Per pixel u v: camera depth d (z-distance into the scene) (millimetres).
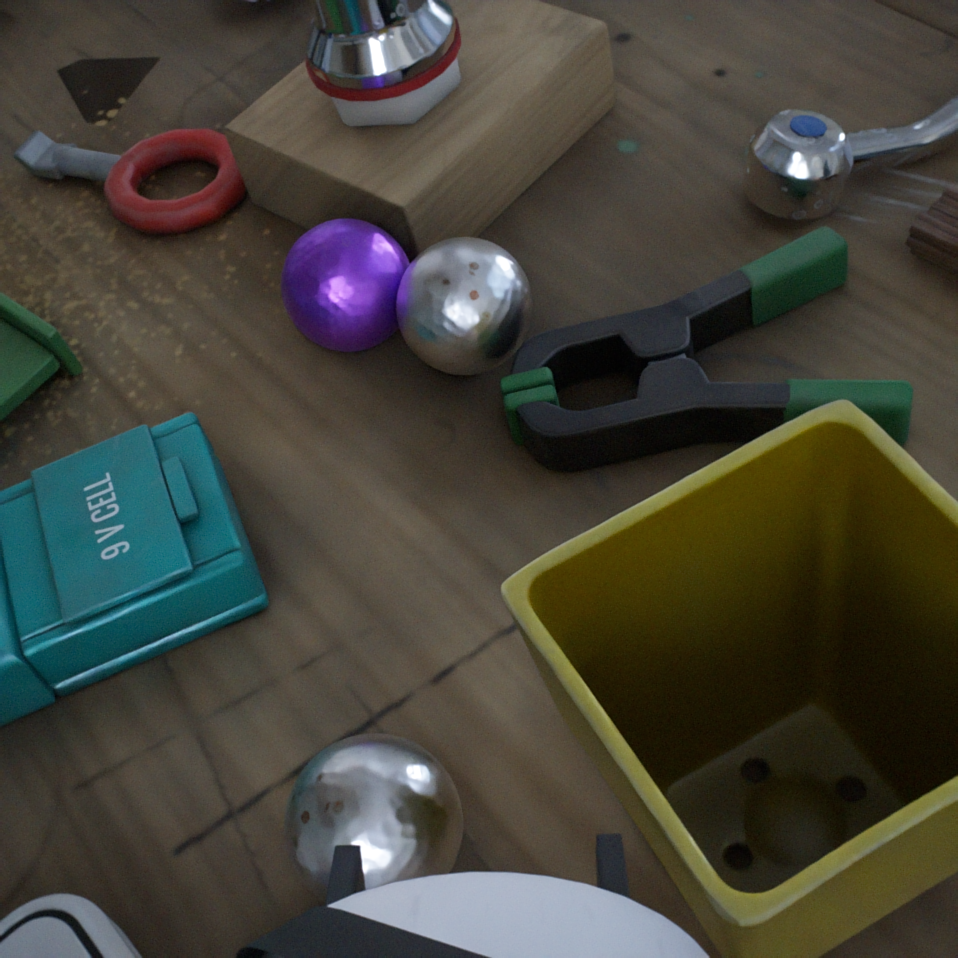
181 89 580
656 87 520
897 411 386
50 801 383
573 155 506
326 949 180
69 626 385
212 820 369
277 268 499
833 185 448
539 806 354
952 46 501
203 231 520
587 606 302
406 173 461
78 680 399
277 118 494
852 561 325
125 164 536
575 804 352
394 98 466
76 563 393
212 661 401
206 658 402
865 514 309
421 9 456
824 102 497
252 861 360
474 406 441
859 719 341
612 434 404
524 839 349
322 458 440
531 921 186
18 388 468
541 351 424
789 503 313
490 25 503
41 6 643
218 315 490
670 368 410
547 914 188
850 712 343
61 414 475
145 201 520
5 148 579
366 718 379
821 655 346
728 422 402
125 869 366
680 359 411
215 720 388
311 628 401
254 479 440
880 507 302
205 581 388
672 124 505
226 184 517
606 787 353
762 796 338
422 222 461
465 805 358
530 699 373
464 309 417
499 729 369
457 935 183
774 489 307
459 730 371
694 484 294
